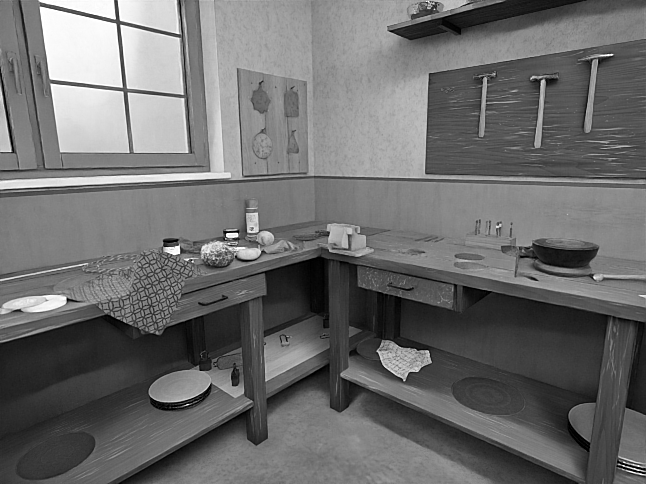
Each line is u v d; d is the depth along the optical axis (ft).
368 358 6.876
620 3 4.961
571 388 6.022
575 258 4.440
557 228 5.810
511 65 5.809
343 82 7.895
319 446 5.870
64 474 4.445
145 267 4.353
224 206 7.195
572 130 5.440
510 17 5.760
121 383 6.211
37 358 5.329
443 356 6.987
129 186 5.928
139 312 4.218
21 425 5.290
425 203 7.134
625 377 3.892
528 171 5.880
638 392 5.471
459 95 6.369
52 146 5.442
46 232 5.225
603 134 5.221
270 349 7.302
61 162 5.546
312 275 8.881
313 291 8.941
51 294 3.996
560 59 5.403
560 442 4.855
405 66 6.977
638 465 4.350
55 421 5.354
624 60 4.965
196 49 6.789
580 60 5.197
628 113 5.020
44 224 5.198
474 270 4.859
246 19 7.048
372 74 7.436
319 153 8.598
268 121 7.602
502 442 4.866
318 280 8.835
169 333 6.708
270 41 7.489
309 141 8.573
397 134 7.288
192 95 6.839
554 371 6.144
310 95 8.425
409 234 7.183
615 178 5.269
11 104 5.063
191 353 6.772
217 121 6.997
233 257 5.136
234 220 7.393
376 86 7.420
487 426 5.159
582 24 5.244
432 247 6.130
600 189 5.395
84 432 5.130
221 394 5.928
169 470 5.447
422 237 6.900
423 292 5.160
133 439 4.991
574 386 5.991
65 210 5.354
